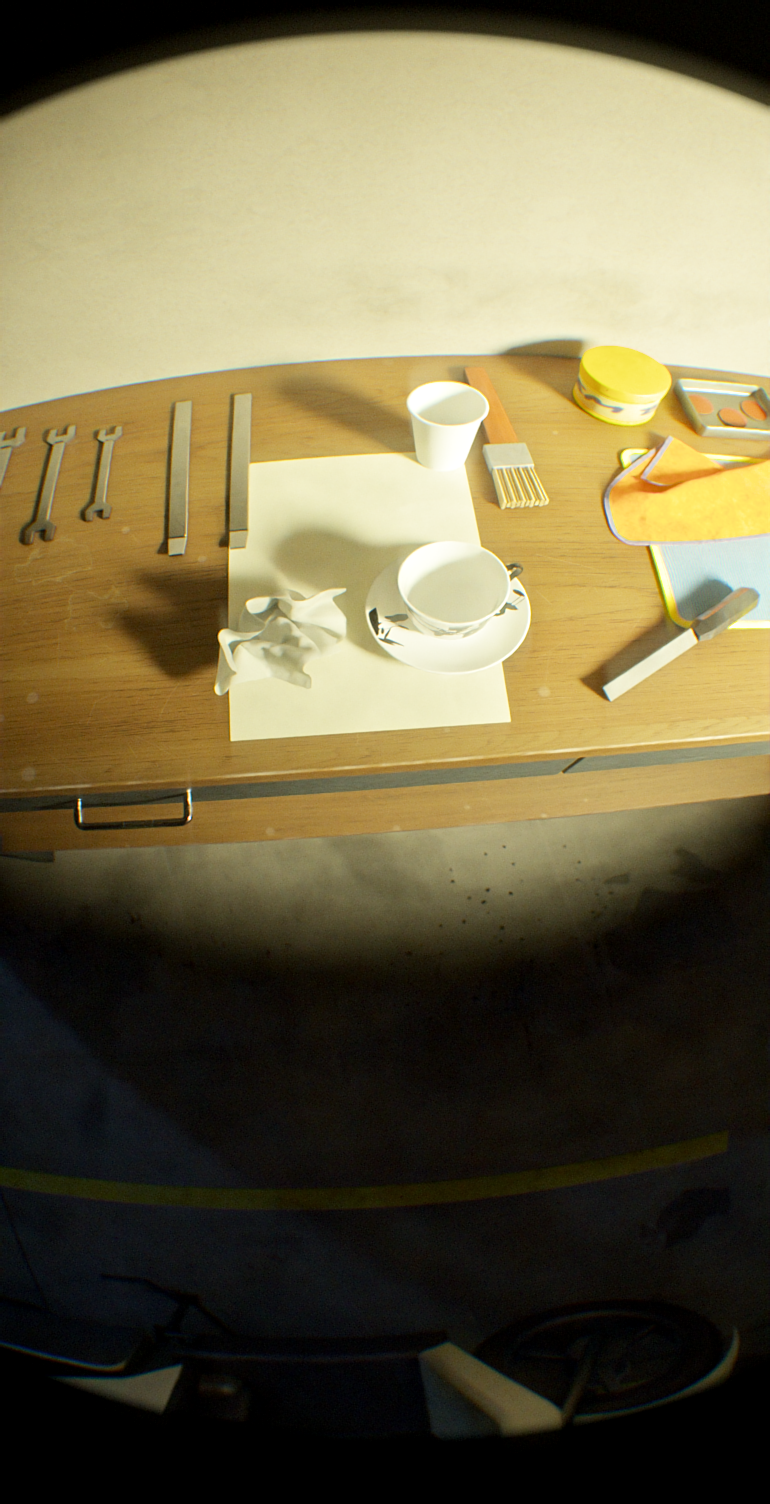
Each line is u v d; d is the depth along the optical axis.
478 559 0.560
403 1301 1.054
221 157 0.391
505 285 0.597
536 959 1.289
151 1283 1.006
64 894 1.305
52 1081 1.190
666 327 0.654
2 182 0.354
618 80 0.300
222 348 0.665
